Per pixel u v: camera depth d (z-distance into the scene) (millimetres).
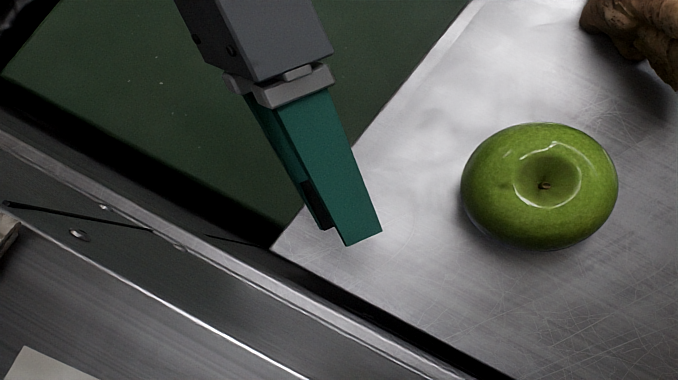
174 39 901
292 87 463
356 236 510
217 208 1507
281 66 449
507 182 536
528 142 537
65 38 907
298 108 473
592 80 609
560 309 597
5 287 344
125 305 341
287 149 517
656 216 599
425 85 616
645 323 593
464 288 602
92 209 503
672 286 594
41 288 343
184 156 889
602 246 599
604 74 609
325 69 466
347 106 885
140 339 339
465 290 601
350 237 509
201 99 893
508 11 617
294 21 445
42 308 342
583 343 594
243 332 356
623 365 591
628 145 604
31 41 909
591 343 594
